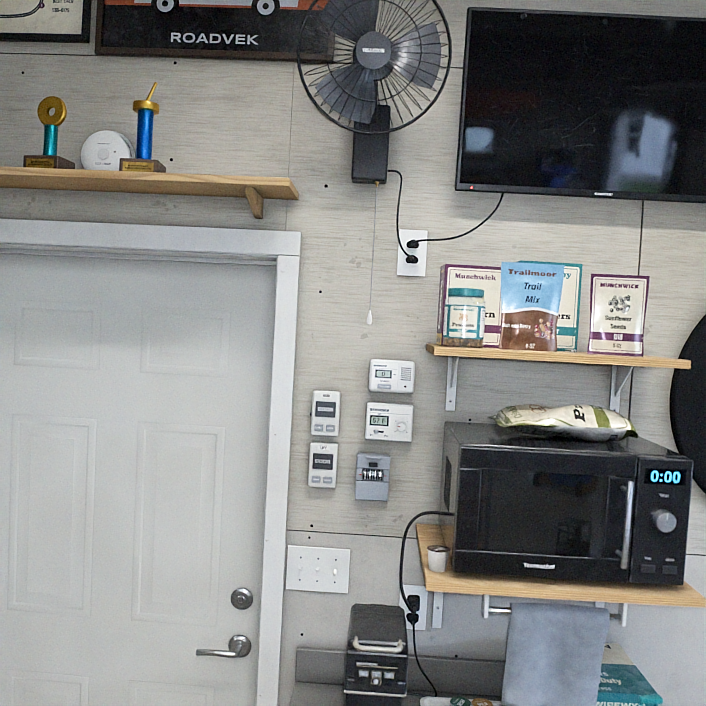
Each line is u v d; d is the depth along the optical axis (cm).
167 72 175.7
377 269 175.3
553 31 159.7
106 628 195.3
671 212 171.6
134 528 193.8
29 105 177.5
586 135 163.9
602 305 154.6
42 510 194.5
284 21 173.1
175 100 175.9
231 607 193.6
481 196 173.5
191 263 190.6
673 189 165.2
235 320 190.7
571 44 160.1
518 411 154.0
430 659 175.9
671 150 163.5
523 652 141.3
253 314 190.4
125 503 193.8
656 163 164.3
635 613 175.5
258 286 190.1
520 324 153.7
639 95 161.5
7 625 196.6
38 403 193.8
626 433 147.9
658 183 165.1
